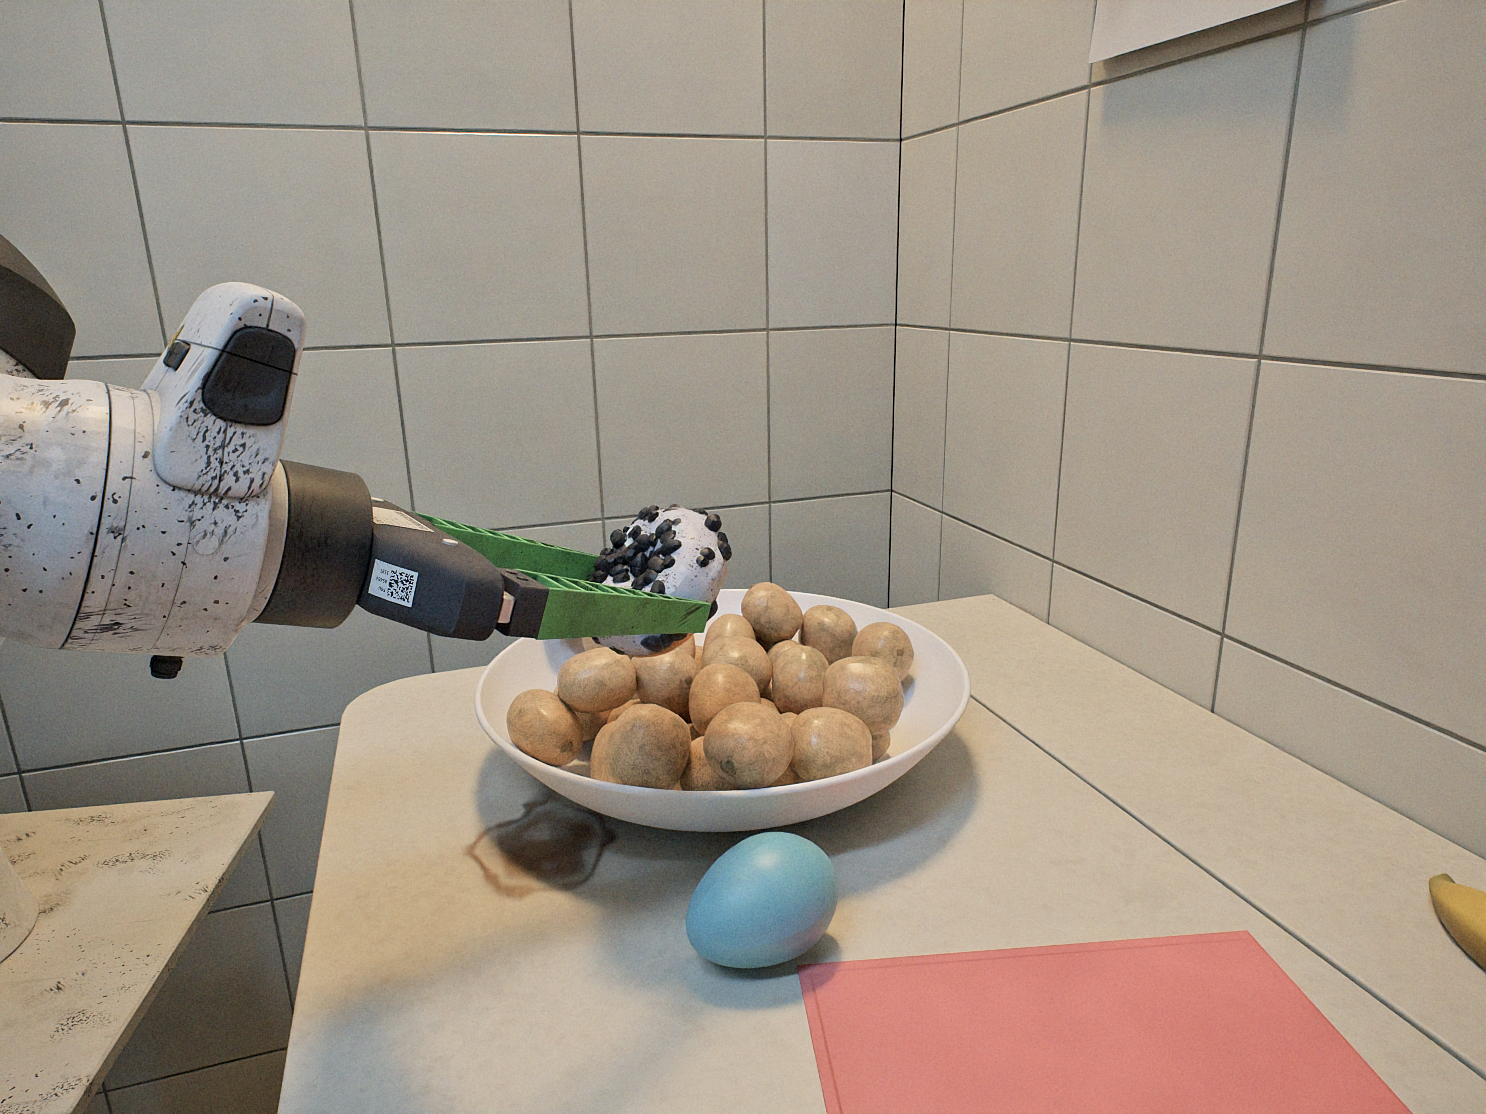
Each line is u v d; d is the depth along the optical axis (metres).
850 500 1.148
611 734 0.514
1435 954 0.453
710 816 0.504
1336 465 0.586
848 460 1.133
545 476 1.023
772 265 1.040
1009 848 0.543
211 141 0.848
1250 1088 0.380
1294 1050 0.398
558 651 0.723
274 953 1.069
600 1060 0.403
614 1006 0.433
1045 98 0.811
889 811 0.583
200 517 0.292
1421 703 0.551
